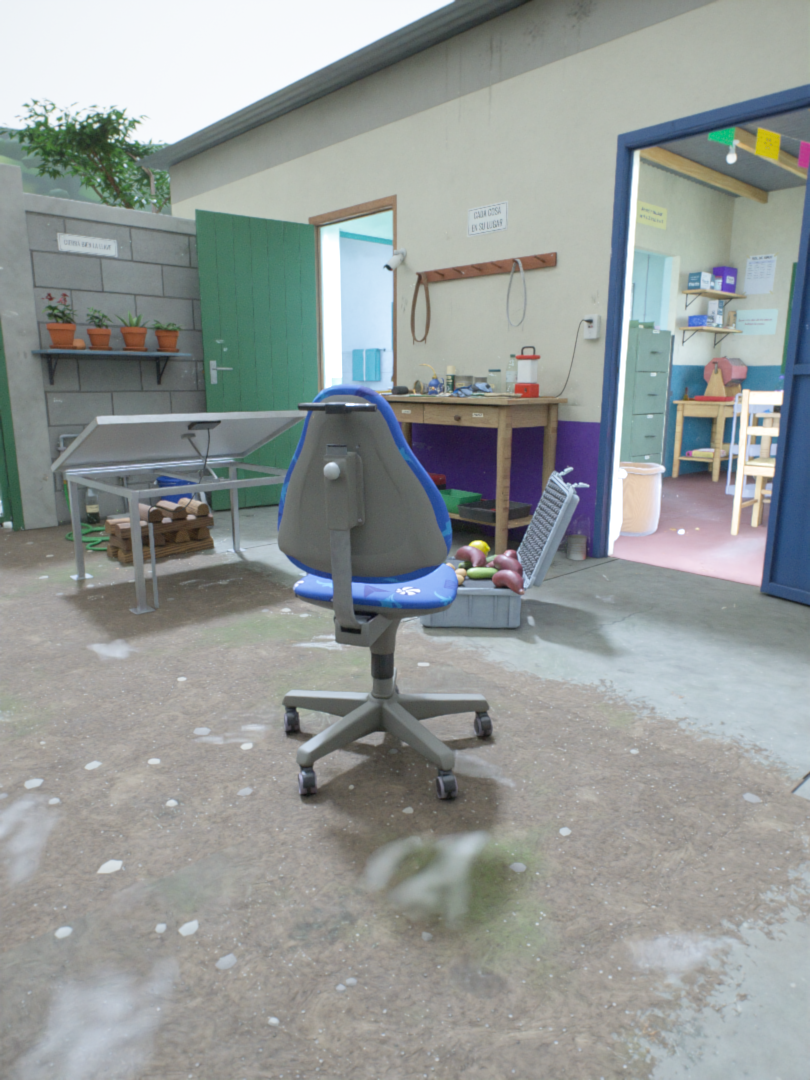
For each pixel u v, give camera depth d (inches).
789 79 115.90
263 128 219.38
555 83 146.12
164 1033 42.33
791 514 123.19
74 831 61.15
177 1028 42.66
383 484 60.95
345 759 72.86
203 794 66.65
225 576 139.77
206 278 193.31
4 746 75.20
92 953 48.20
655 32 130.18
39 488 182.68
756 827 61.88
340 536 60.66
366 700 74.48
